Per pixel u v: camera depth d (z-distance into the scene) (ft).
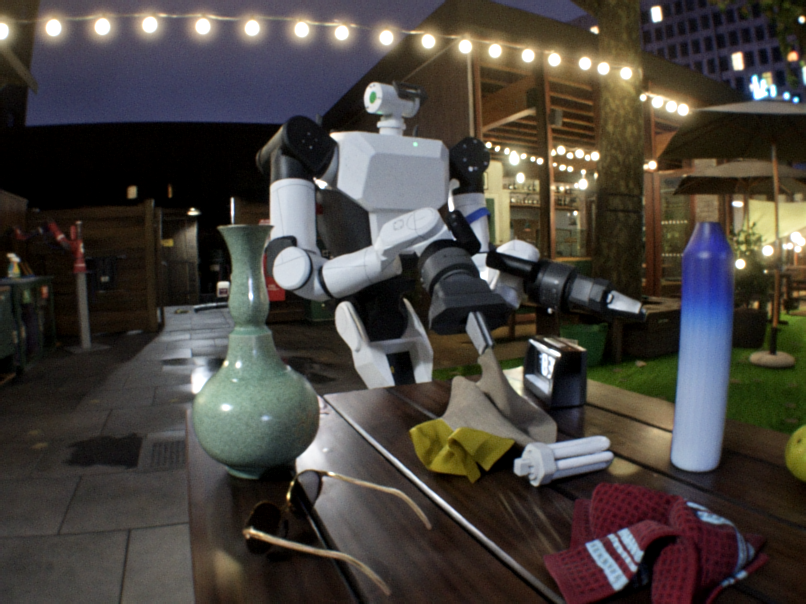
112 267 21.122
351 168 3.299
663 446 2.044
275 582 1.217
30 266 19.672
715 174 17.335
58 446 7.975
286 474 1.943
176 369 14.737
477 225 3.931
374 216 3.436
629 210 16.576
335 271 2.941
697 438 1.732
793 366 12.356
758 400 9.865
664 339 15.183
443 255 2.548
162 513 6.010
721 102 28.231
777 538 1.202
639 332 15.082
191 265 35.217
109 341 19.811
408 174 3.437
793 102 11.452
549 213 23.459
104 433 8.864
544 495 1.701
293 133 3.131
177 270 34.789
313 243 3.190
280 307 25.000
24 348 14.717
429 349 3.767
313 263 2.986
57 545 4.871
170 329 23.298
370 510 1.645
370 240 3.497
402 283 3.786
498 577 1.236
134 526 5.591
